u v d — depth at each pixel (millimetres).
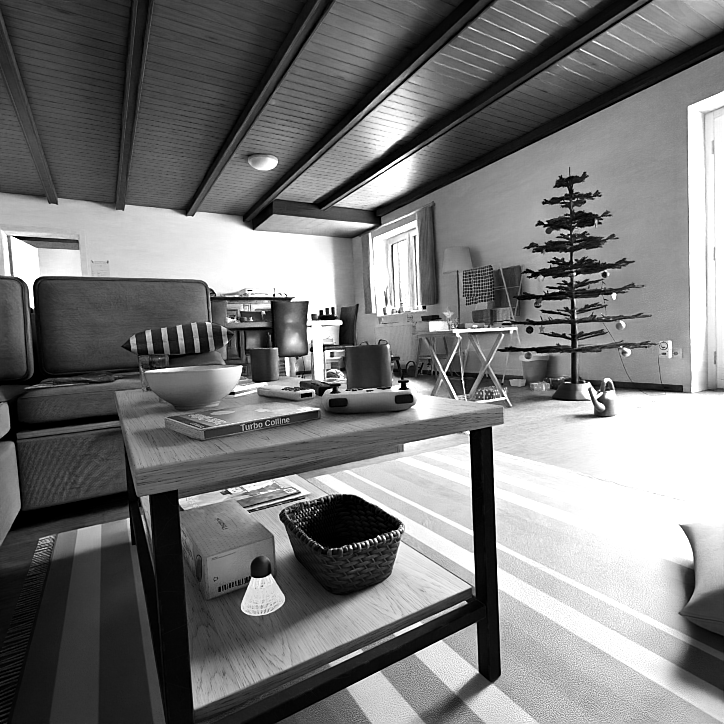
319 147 4301
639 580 916
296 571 755
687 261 3318
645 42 3041
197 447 483
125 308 1974
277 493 1115
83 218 5647
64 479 1389
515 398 3506
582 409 2892
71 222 5583
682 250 3342
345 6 2575
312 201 6144
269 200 5780
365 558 677
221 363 1687
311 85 3354
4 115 3559
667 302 3454
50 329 1836
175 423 578
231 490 1155
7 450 1233
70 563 1114
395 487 1556
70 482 1397
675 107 3318
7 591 1007
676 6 2710
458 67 3220
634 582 910
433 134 4102
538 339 4501
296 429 555
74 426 1403
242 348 6258
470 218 5200
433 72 3266
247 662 545
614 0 2638
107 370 1949
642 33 2945
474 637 769
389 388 687
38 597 971
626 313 3730
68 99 3379
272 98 3511
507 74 3338
